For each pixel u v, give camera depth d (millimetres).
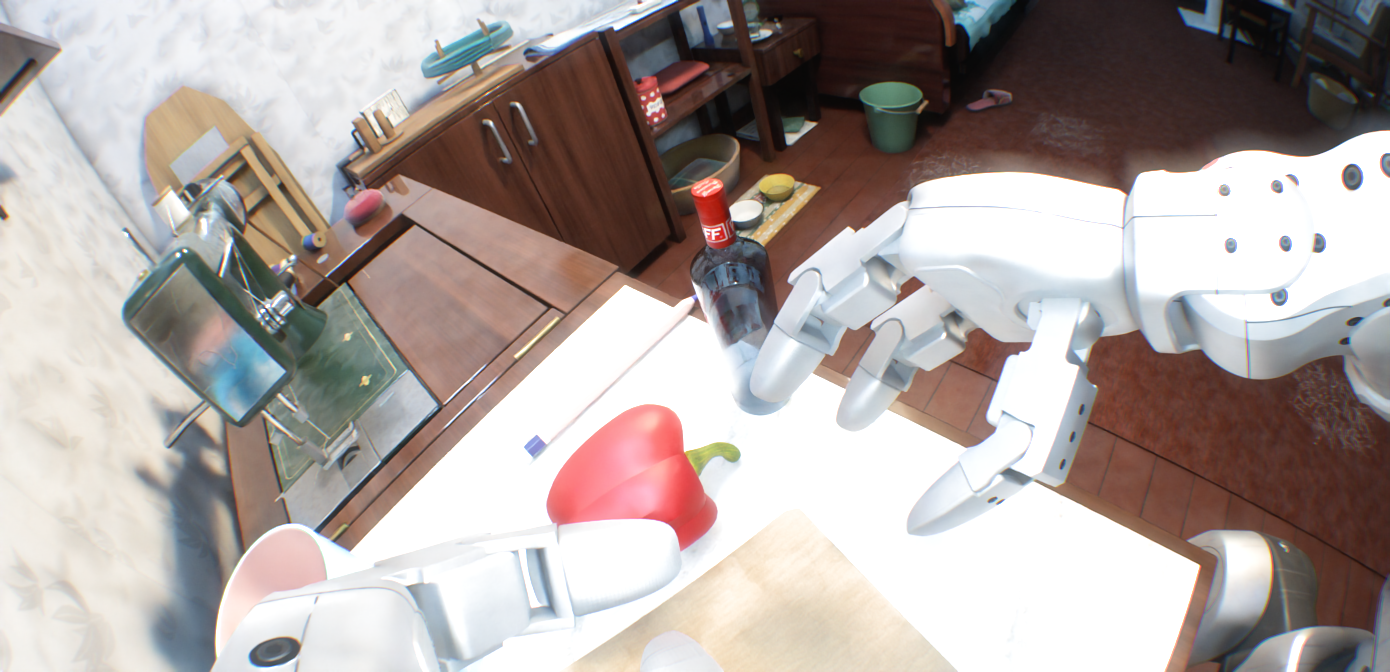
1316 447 602
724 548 270
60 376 330
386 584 80
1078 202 124
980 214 143
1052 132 1626
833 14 1727
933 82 1653
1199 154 1323
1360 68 901
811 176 1815
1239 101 1457
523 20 1391
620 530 129
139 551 318
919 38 1563
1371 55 775
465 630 95
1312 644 99
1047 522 221
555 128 1241
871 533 252
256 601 200
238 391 287
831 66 1916
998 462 139
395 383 448
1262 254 72
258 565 204
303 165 1112
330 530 351
